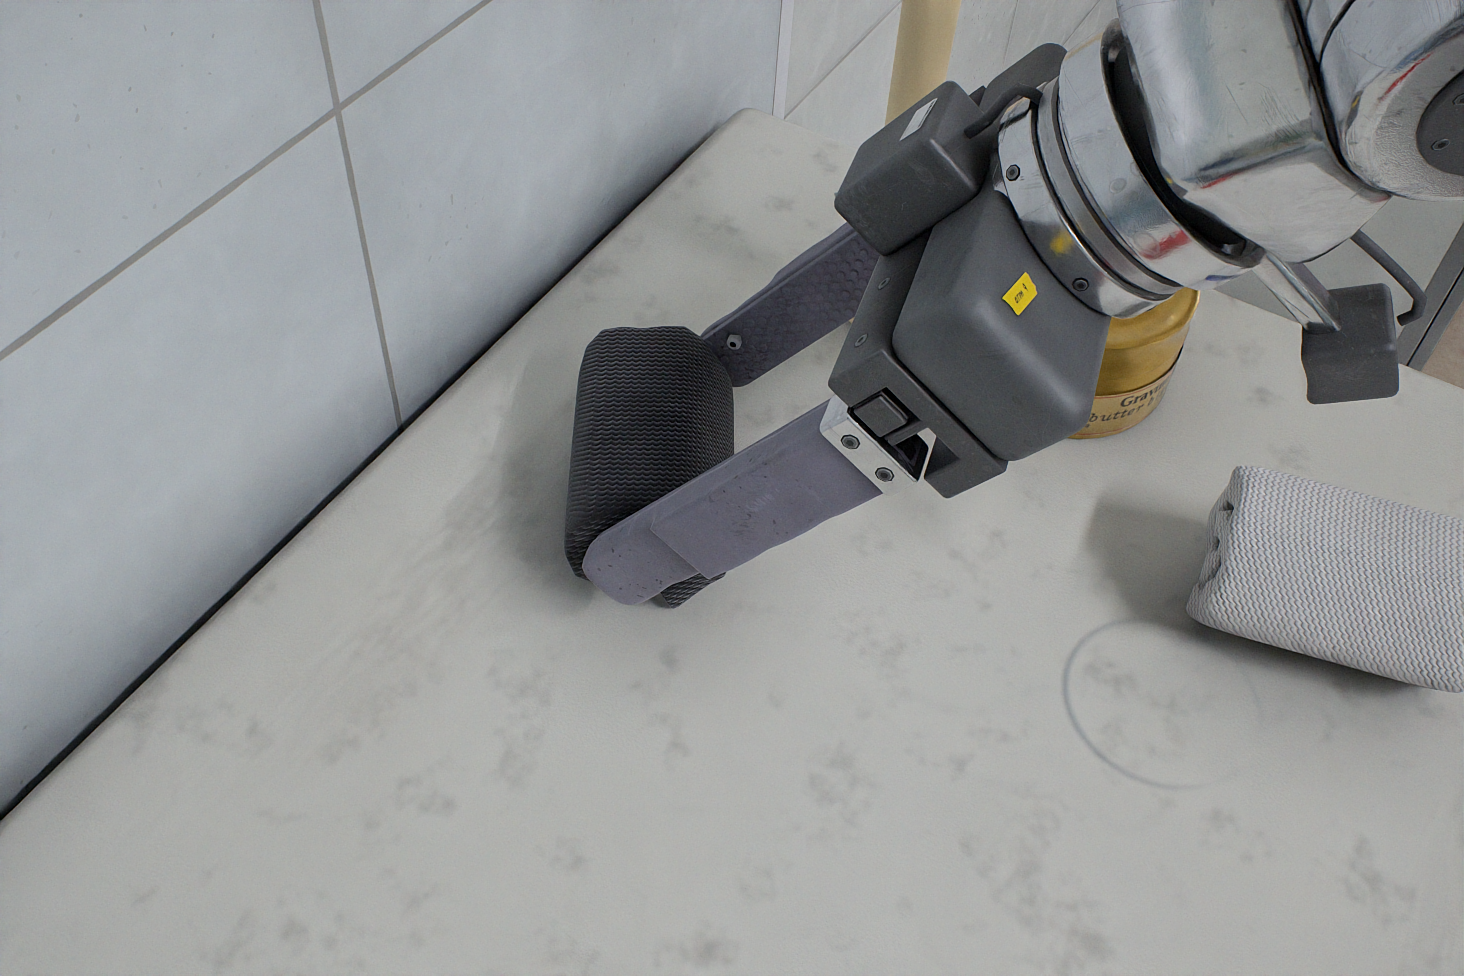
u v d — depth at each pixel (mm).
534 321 569
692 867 422
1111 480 529
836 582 492
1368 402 563
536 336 563
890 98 499
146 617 463
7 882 407
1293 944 415
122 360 404
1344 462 542
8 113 335
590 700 457
